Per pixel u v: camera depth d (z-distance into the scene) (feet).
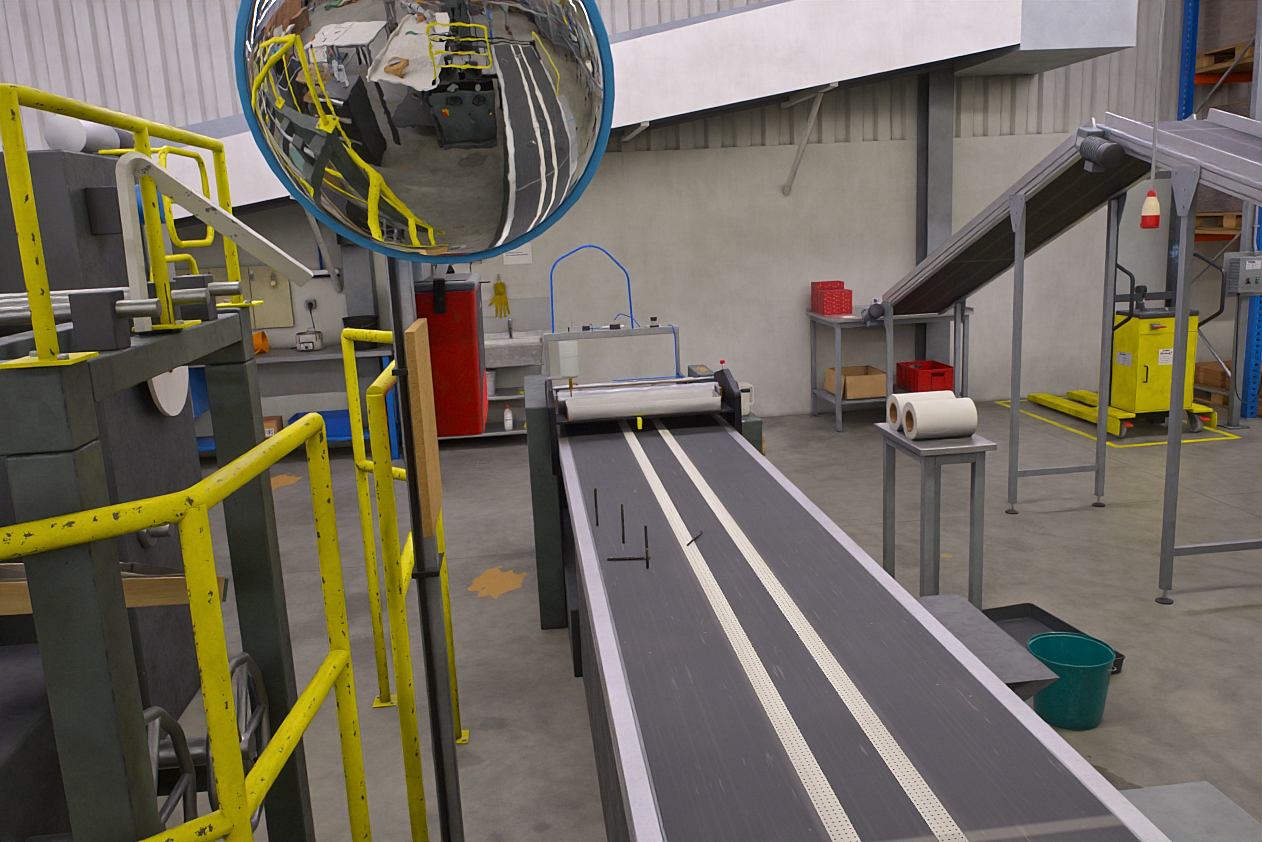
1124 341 25.035
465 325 7.283
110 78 26.098
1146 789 5.551
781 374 29.590
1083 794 5.007
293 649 14.823
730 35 23.117
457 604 16.266
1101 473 19.600
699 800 5.117
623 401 14.337
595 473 11.787
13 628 11.552
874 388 27.493
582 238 28.159
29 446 4.348
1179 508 19.348
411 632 15.232
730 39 23.134
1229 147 14.137
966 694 6.079
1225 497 19.893
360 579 17.653
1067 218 19.663
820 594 7.763
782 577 8.161
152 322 5.777
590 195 27.953
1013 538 18.109
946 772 5.259
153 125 5.710
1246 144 14.287
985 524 18.966
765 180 28.424
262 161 22.497
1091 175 17.431
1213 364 29.408
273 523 7.606
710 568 8.449
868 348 29.739
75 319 4.950
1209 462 22.491
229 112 26.472
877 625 7.139
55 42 25.678
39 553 4.442
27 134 26.023
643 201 28.151
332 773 11.378
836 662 6.591
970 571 12.735
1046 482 21.551
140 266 5.573
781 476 11.287
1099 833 4.695
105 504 4.659
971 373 30.260
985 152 28.987
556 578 14.939
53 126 12.004
